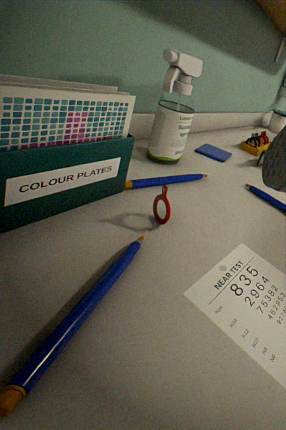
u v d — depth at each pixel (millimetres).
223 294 231
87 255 218
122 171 300
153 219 291
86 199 269
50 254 206
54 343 146
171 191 358
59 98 210
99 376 149
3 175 190
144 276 219
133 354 165
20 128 193
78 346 158
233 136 759
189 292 220
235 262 274
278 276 279
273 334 213
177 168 430
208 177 443
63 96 212
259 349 197
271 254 312
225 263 267
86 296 176
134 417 138
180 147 431
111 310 184
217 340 193
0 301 164
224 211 362
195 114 616
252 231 342
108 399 141
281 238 352
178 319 196
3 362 139
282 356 199
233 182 462
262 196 441
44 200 227
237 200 405
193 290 223
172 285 221
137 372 157
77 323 161
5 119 183
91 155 252
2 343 146
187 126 424
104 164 271
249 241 319
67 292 184
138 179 334
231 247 296
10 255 193
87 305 171
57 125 217
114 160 281
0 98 175
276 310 236
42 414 127
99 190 280
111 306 187
